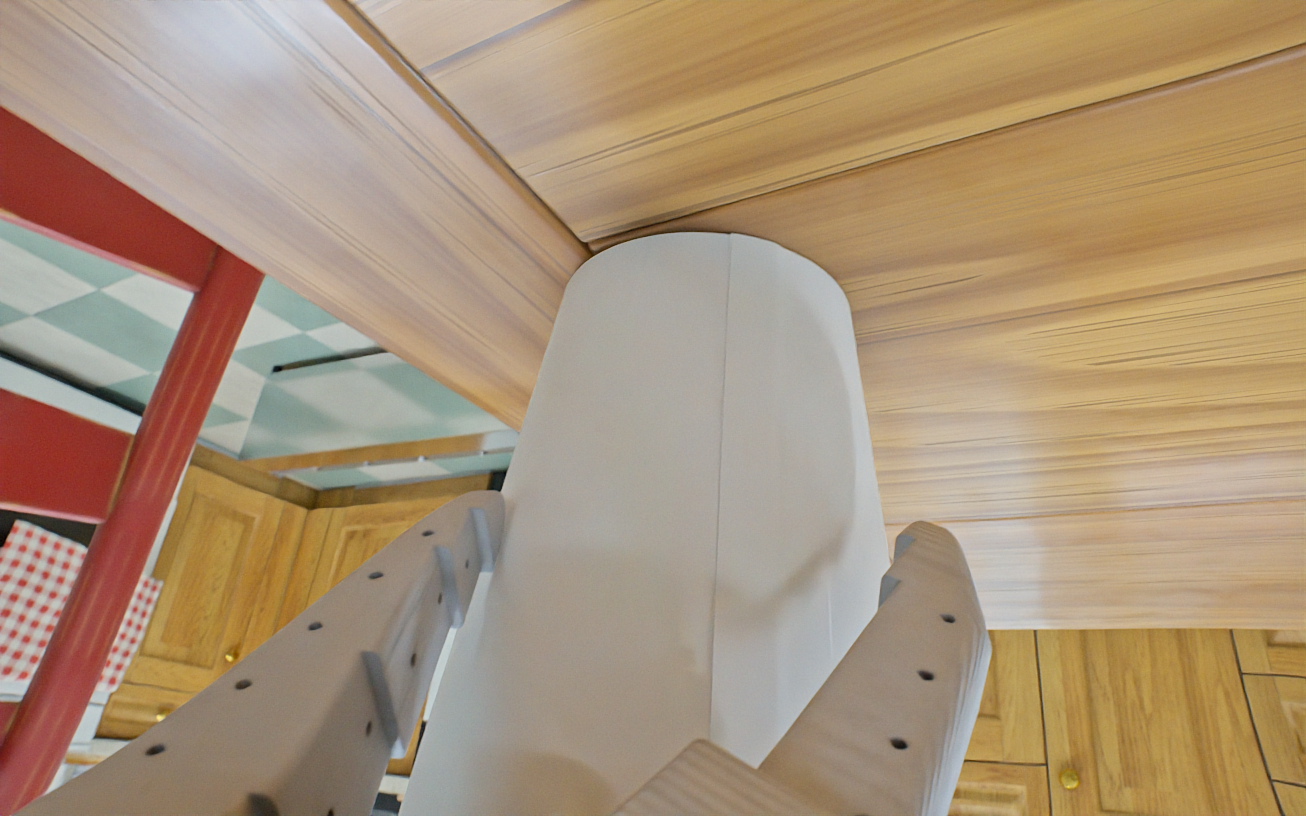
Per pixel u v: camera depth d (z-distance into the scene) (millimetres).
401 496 2702
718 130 118
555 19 104
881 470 229
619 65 110
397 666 94
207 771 73
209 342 473
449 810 101
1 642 1882
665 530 110
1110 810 1372
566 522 116
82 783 72
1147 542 260
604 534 112
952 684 82
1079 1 94
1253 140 109
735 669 100
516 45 108
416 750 2131
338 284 169
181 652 2371
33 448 411
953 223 131
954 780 80
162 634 2328
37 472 411
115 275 1692
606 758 95
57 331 1966
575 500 117
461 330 181
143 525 438
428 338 186
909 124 114
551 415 132
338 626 92
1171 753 1359
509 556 120
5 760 391
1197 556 267
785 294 135
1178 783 1339
